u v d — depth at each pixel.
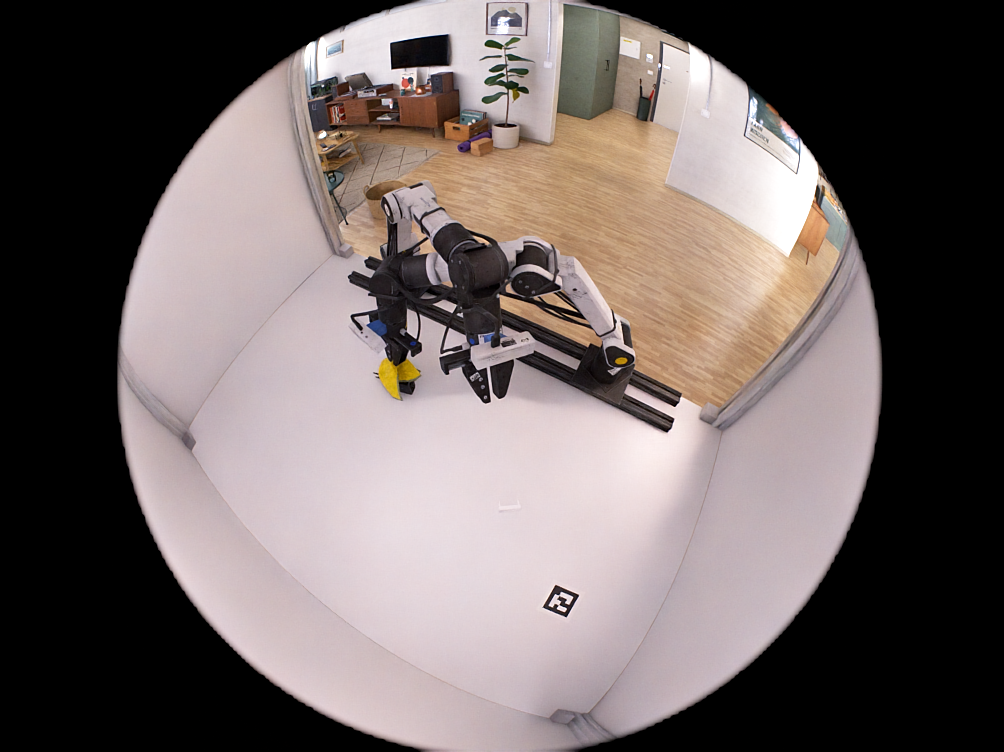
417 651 0.551
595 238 2.550
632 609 0.599
